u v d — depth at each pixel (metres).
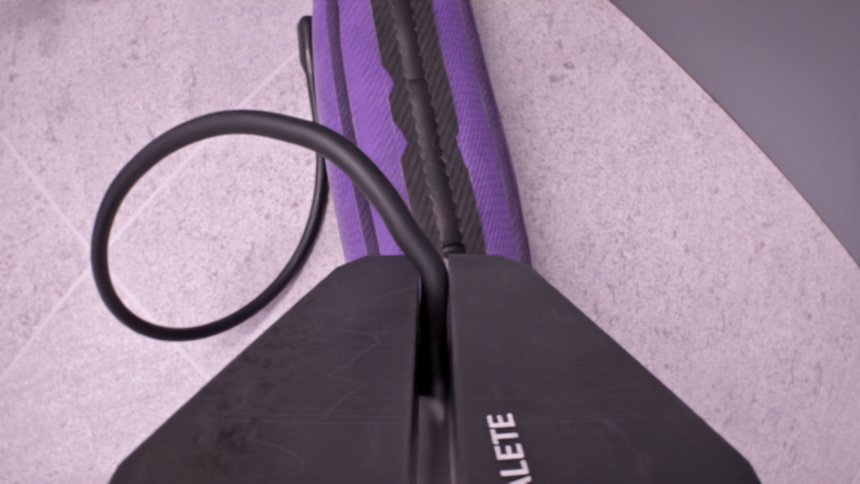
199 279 0.221
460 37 0.190
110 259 0.218
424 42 0.184
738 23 0.201
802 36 0.180
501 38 0.244
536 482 0.059
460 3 0.193
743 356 0.235
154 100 0.228
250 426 0.067
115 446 0.209
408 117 0.179
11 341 0.210
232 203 0.226
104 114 0.225
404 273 0.104
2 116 0.221
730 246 0.241
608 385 0.074
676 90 0.248
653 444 0.064
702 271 0.238
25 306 0.212
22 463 0.203
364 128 0.179
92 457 0.207
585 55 0.246
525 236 0.184
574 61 0.245
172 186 0.224
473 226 0.176
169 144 0.118
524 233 0.184
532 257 0.233
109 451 0.208
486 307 0.093
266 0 0.237
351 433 0.066
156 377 0.214
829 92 0.189
